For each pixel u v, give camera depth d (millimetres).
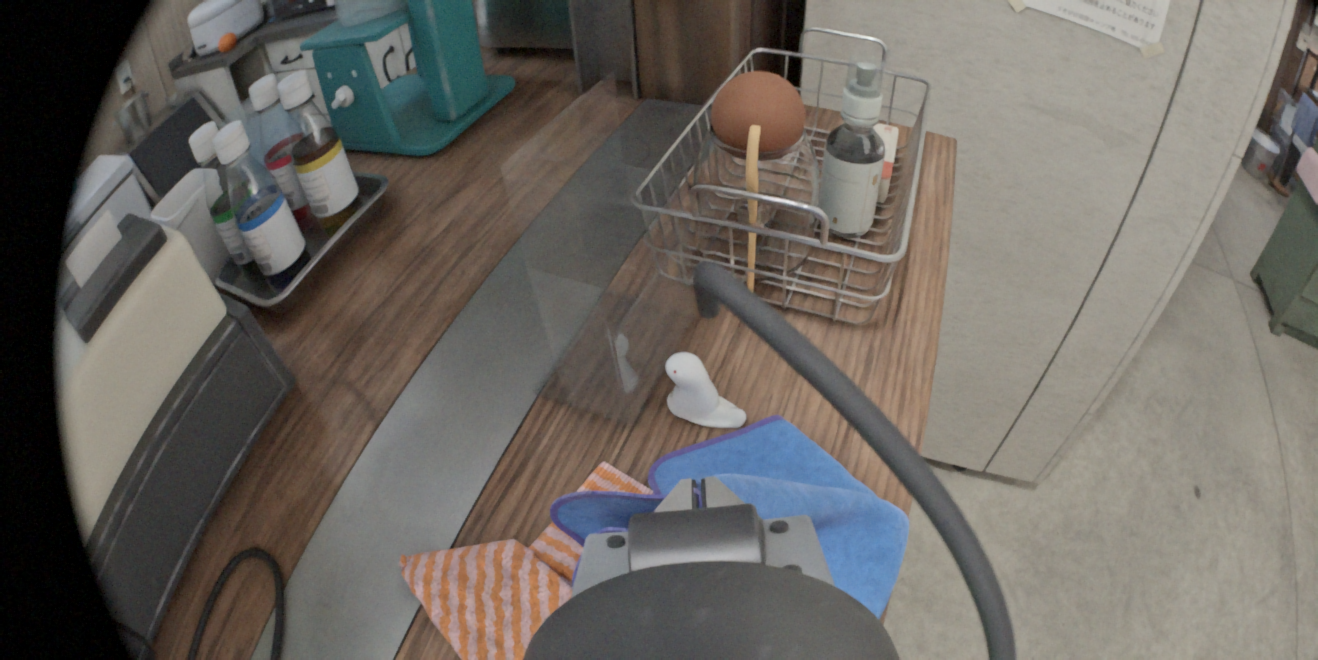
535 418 422
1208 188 657
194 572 311
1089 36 594
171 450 297
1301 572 1090
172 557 293
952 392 1163
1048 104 690
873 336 475
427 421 417
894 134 610
